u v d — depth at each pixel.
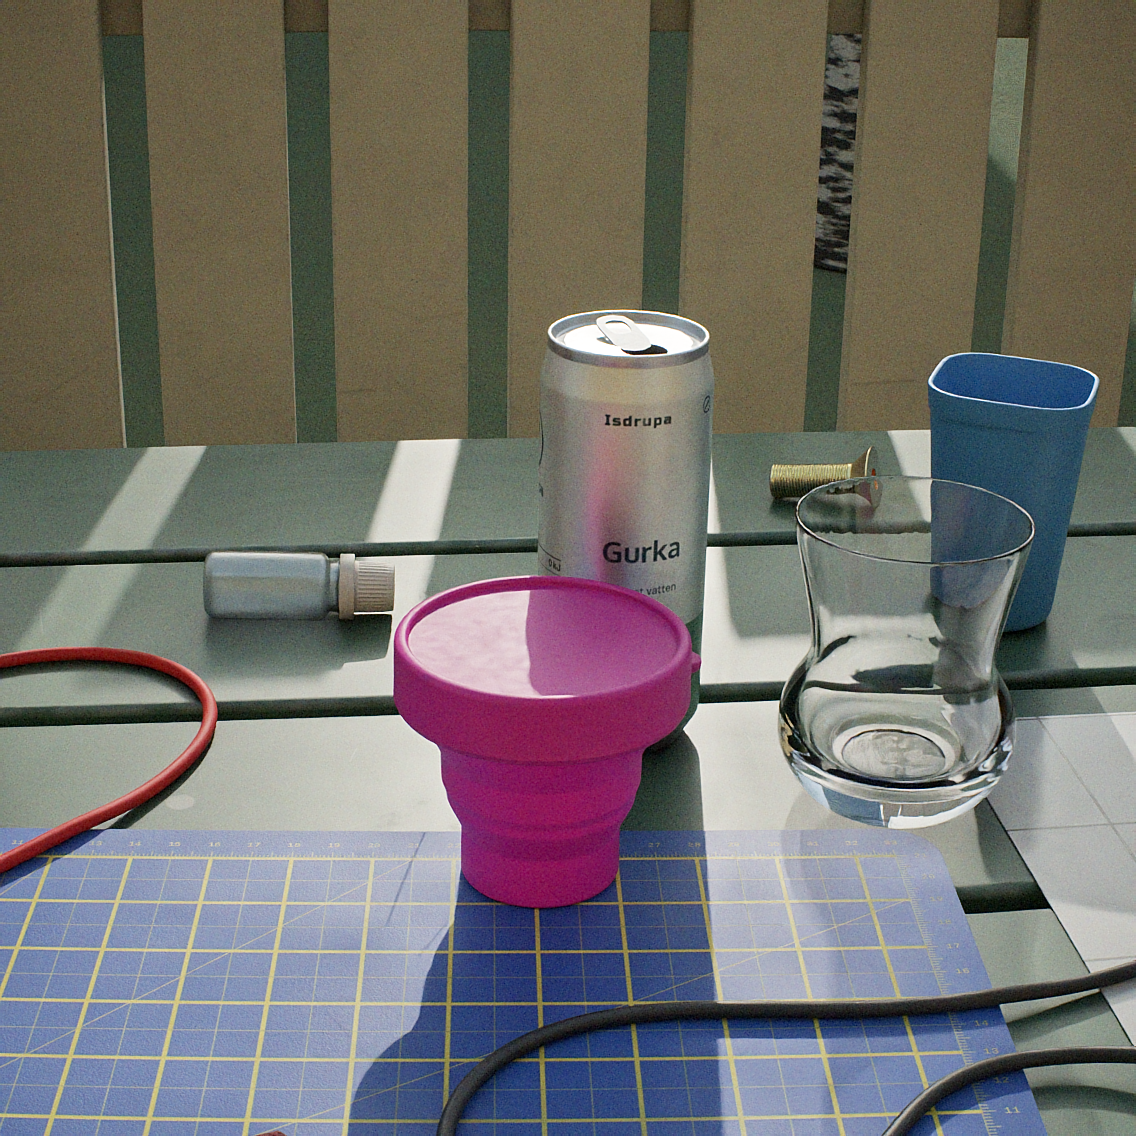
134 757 0.669
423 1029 0.527
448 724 0.544
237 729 0.689
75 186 1.315
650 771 0.668
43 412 1.376
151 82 1.294
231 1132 0.484
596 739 0.540
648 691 0.544
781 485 0.895
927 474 0.939
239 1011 0.532
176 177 1.322
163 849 0.609
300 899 0.585
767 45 1.333
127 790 0.648
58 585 0.800
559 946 0.565
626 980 0.550
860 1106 0.499
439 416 1.413
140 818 0.631
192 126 1.309
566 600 0.600
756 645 0.761
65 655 0.733
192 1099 0.496
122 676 0.725
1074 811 0.644
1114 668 0.748
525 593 0.604
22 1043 0.515
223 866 0.600
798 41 1.334
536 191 1.355
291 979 0.547
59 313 1.349
